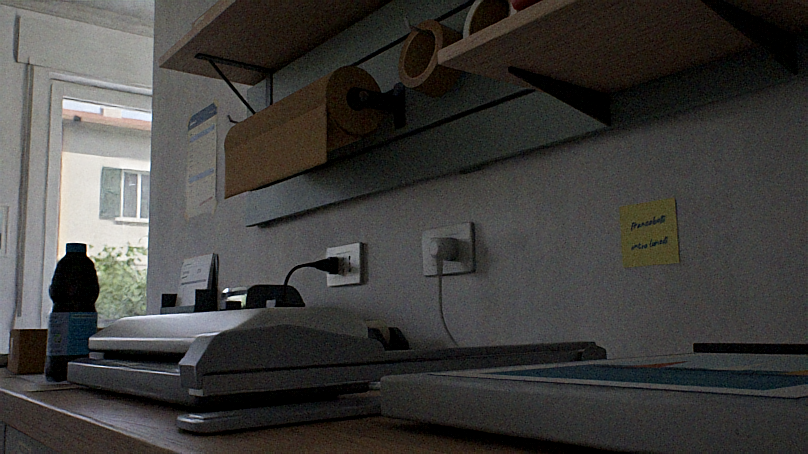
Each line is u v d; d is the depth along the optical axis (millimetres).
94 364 694
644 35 700
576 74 806
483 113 1057
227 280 1806
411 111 1197
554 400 320
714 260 788
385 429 415
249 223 1662
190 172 2055
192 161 2048
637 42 717
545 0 650
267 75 1629
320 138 1161
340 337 475
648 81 837
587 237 927
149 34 4829
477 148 1062
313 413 446
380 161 1259
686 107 804
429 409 387
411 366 514
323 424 441
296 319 555
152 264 2267
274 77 1610
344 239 1387
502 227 1050
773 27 681
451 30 1084
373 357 490
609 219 901
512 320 1022
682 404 271
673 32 694
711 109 802
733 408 256
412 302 1206
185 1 2186
